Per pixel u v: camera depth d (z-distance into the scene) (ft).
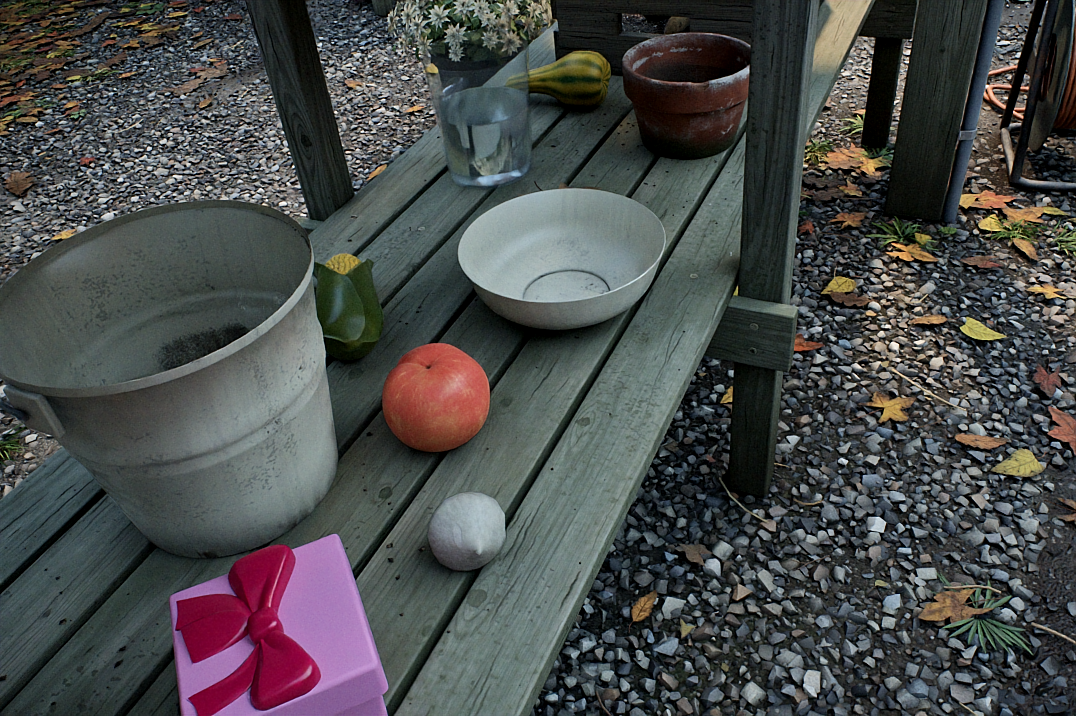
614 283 2.812
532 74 3.894
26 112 6.949
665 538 3.308
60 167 6.207
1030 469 3.385
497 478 2.245
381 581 2.028
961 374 3.870
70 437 1.828
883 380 3.874
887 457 3.532
